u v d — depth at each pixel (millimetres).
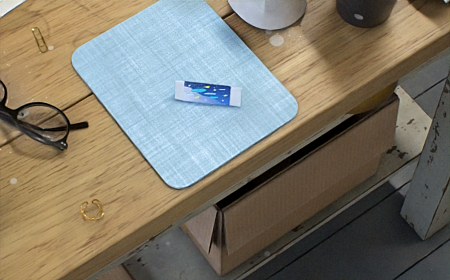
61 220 938
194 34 1042
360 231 1863
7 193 951
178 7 1059
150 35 1041
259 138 980
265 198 1423
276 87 1010
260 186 1399
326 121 1026
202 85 988
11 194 951
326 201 1618
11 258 918
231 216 1397
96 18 1056
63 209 943
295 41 1043
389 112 1482
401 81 1207
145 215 941
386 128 1514
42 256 919
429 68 2049
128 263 1588
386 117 1487
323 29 1052
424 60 1071
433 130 1610
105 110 999
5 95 985
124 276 1558
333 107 1011
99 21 1054
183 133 982
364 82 1019
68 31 1047
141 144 975
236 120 990
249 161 980
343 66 1028
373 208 1887
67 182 958
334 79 1020
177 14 1055
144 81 1012
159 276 1578
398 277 1818
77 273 926
